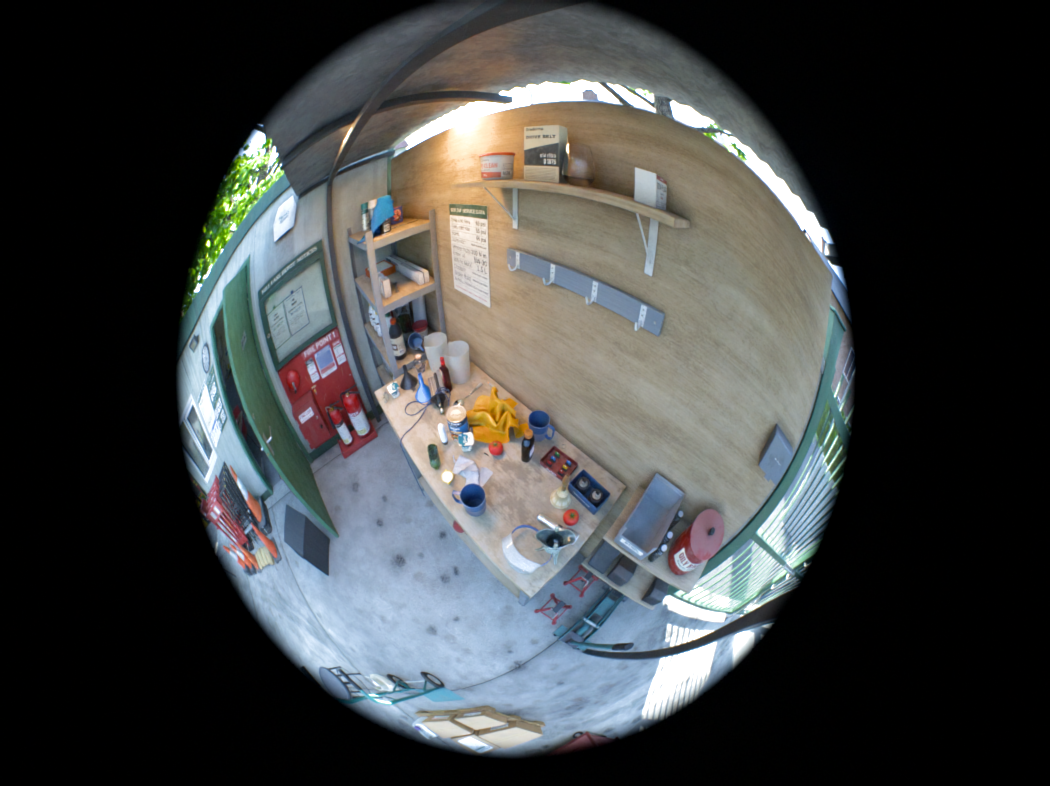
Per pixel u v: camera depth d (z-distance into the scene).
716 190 0.315
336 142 0.444
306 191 0.889
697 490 0.686
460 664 0.828
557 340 0.970
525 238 0.874
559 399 1.093
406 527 1.650
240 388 0.532
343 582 1.119
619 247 0.635
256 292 0.893
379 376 2.214
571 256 0.770
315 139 0.194
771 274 0.266
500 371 1.349
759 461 0.407
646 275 0.610
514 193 0.804
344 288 1.679
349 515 1.615
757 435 0.435
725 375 0.511
